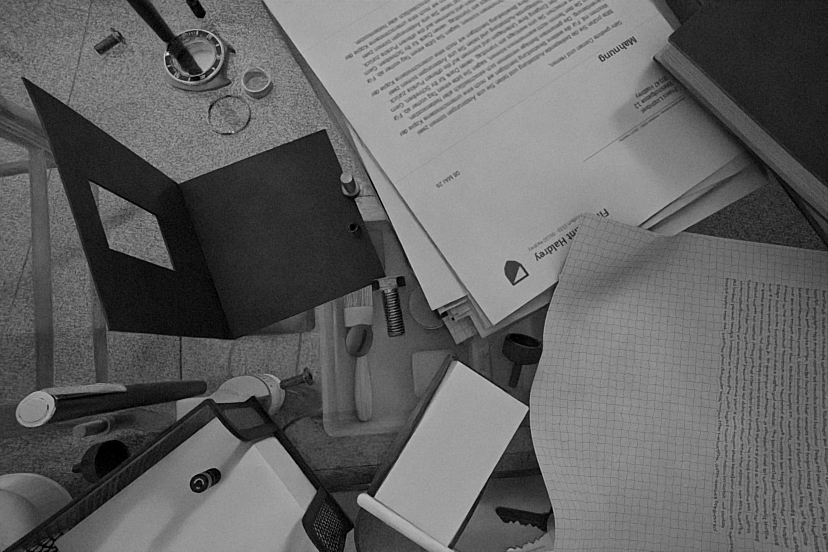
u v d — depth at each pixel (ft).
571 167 1.018
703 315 1.070
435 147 1.020
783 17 0.974
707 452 1.025
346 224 1.087
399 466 0.728
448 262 0.988
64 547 0.765
